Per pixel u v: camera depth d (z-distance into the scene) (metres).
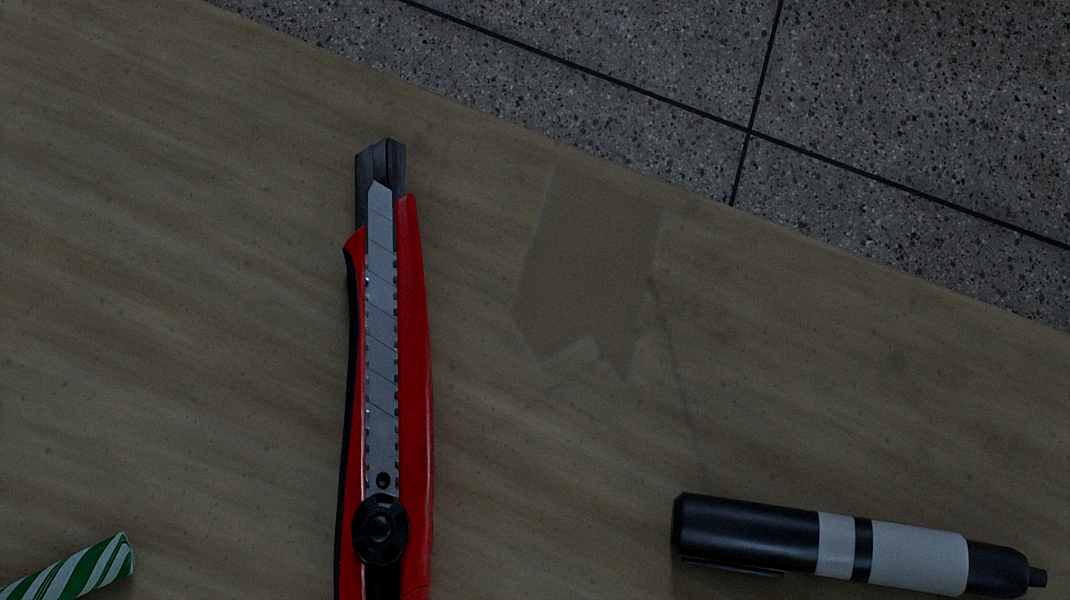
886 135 1.524
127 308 0.543
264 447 0.526
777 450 0.525
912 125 1.527
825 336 0.538
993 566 0.497
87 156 0.561
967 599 0.509
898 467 0.523
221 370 0.535
